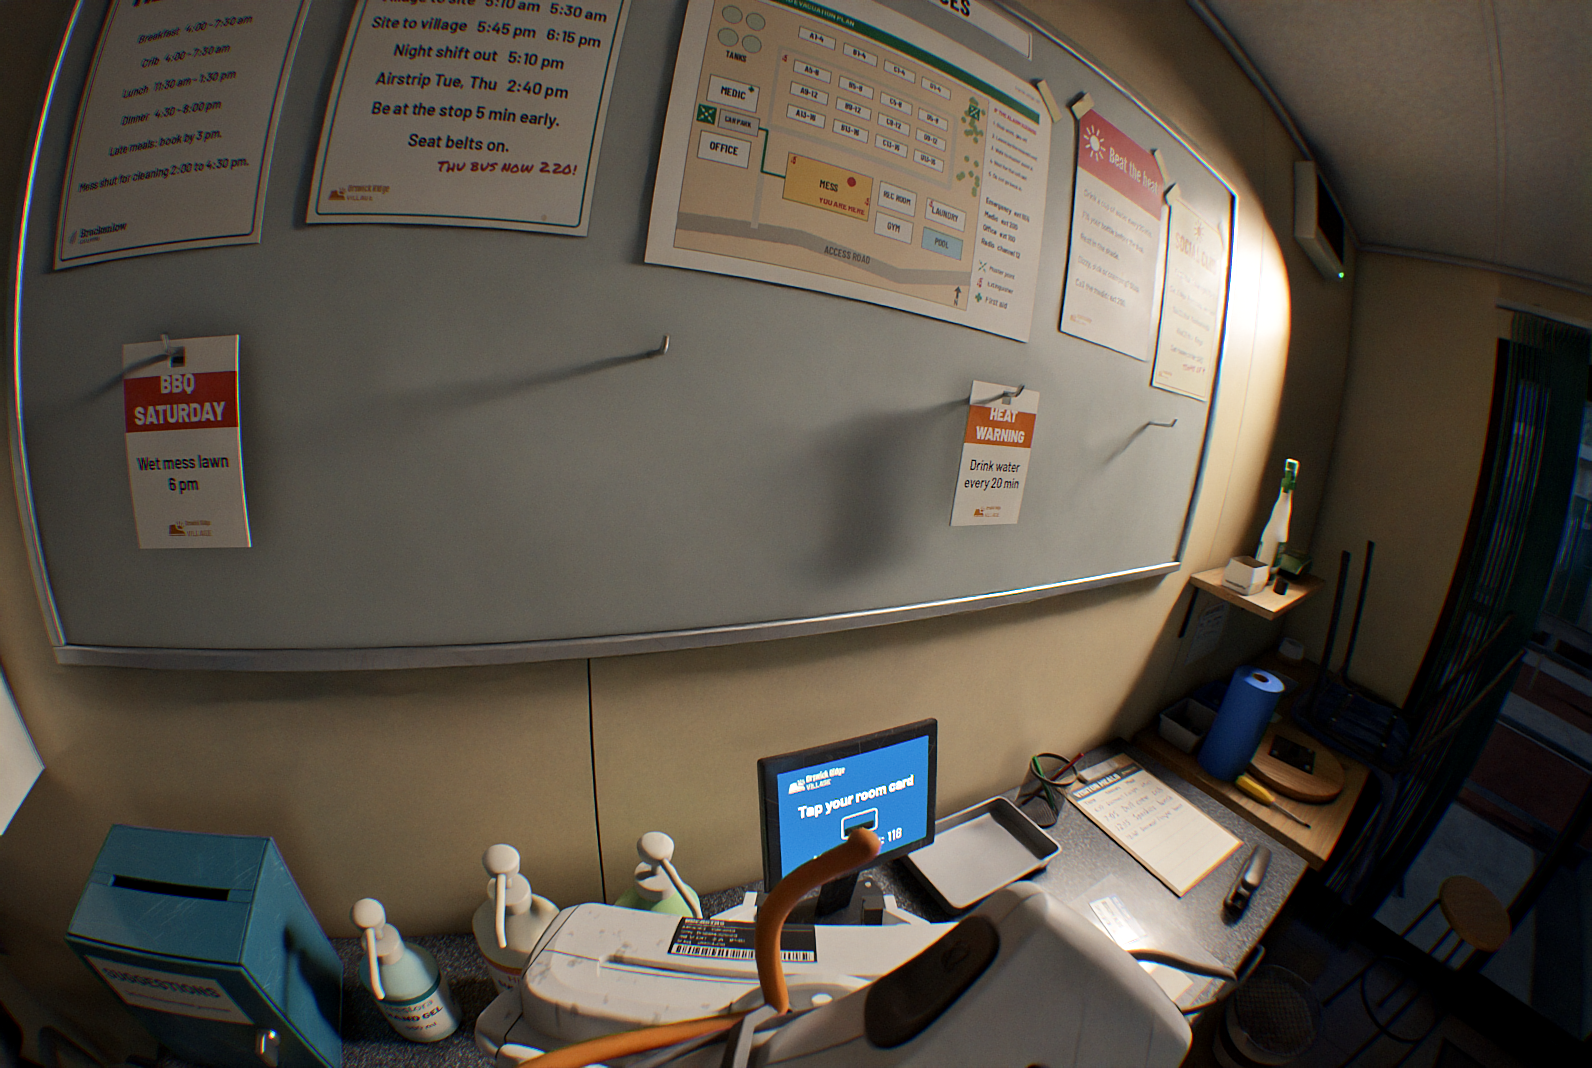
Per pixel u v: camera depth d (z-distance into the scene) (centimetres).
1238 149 73.8
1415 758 73.9
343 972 39.8
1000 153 50.9
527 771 49.7
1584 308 47.1
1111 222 60.6
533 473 41.8
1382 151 69.6
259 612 34.1
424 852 46.9
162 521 26.7
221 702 34.4
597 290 39.9
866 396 52.5
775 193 43.0
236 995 21.8
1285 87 69.9
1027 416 59.1
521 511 42.1
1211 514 97.2
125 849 24.5
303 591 35.6
